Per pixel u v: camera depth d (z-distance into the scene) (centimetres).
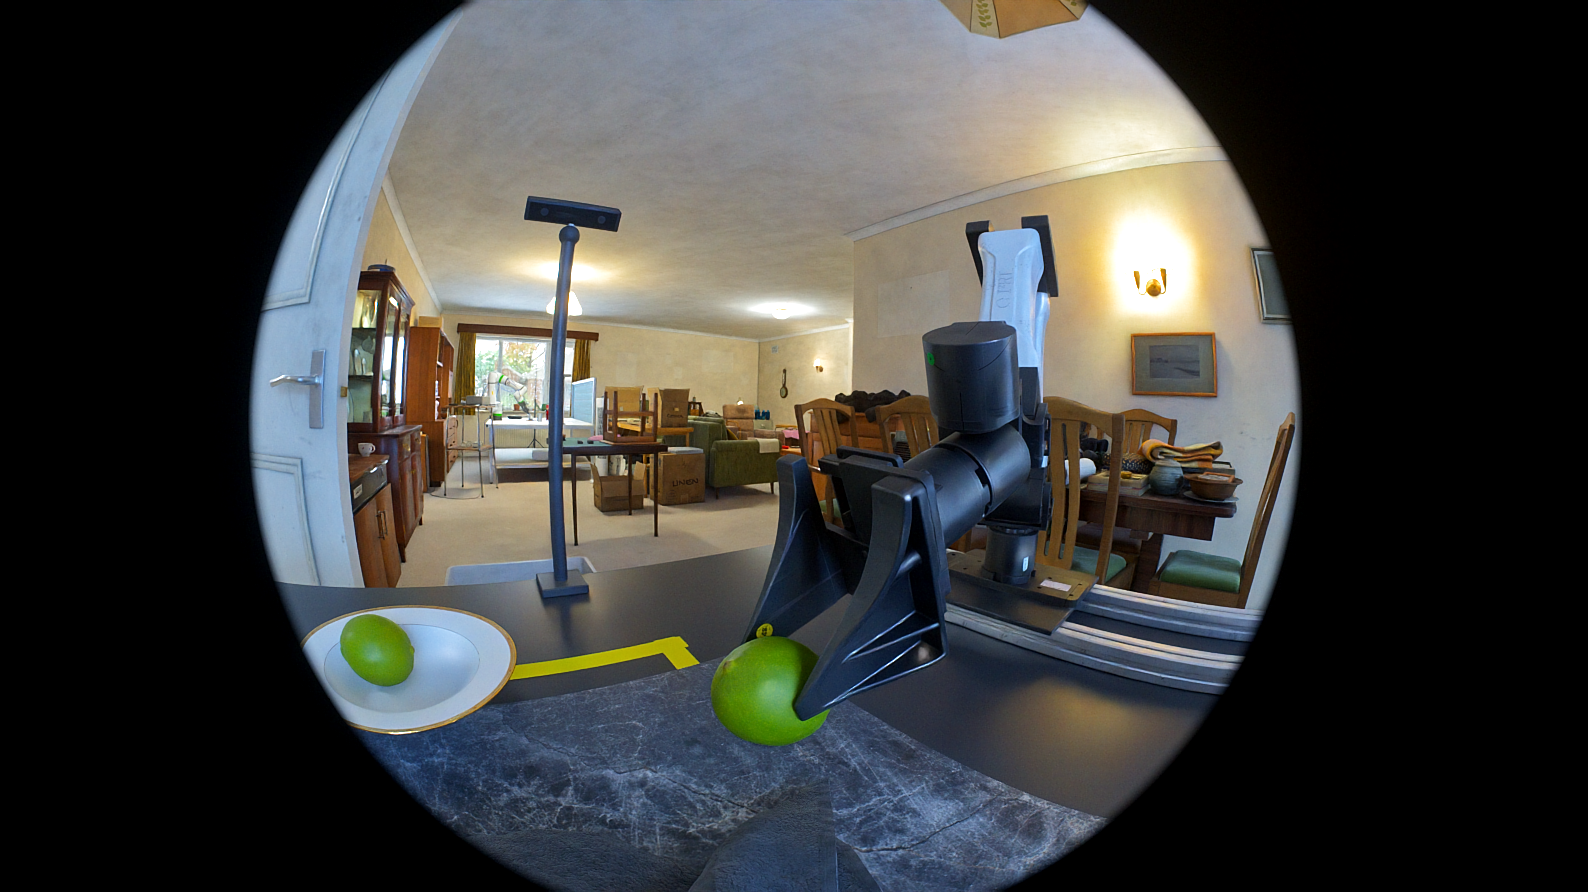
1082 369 211.6
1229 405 141.3
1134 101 121.5
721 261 442.5
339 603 31.7
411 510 225.8
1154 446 123.2
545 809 16.9
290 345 51.0
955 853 14.9
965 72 143.8
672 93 173.7
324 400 55.2
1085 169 193.7
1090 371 207.7
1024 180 226.7
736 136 215.1
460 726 22.0
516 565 158.3
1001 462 24.9
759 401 983.6
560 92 160.7
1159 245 167.0
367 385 234.7
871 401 285.0
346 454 59.9
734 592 54.5
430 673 26.4
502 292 534.7
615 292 567.7
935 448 26.1
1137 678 27.5
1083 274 207.2
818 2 114.2
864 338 349.7
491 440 452.5
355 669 19.8
